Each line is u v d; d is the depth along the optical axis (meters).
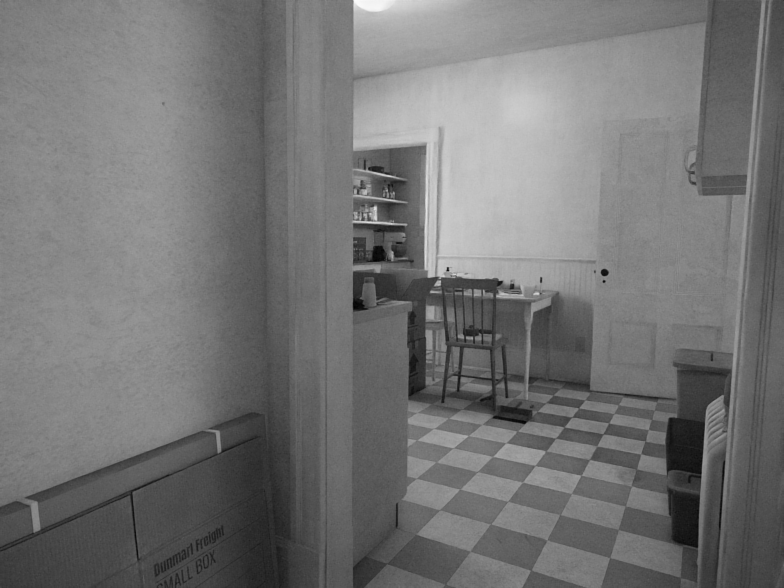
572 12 3.755
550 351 4.619
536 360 4.683
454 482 2.644
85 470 1.173
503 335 4.824
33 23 1.033
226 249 1.479
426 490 2.557
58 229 1.094
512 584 1.868
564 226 4.492
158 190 1.286
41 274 1.071
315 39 1.436
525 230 4.654
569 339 4.544
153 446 1.317
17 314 1.038
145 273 1.269
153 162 1.270
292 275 1.542
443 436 3.259
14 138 1.016
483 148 4.775
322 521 1.573
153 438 1.316
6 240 1.014
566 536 2.175
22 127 1.027
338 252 1.552
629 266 4.087
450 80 4.873
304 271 1.524
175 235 1.334
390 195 6.721
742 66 1.908
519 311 3.989
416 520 2.284
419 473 2.741
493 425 3.462
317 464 1.555
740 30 1.903
